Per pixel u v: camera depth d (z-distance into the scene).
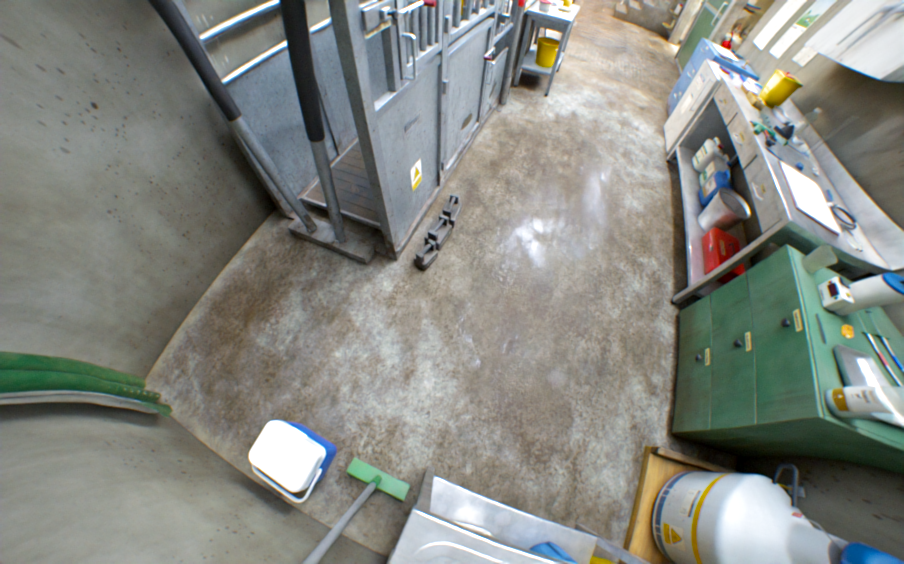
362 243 1.705
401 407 1.355
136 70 0.791
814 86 1.349
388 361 1.456
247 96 1.225
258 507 0.939
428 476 0.986
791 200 0.979
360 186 1.877
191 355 1.383
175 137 1.072
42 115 0.644
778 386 0.806
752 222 1.775
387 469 1.222
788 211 0.935
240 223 1.648
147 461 0.749
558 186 2.142
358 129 0.969
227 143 1.353
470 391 1.410
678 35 4.427
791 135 1.273
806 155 1.224
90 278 0.898
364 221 1.753
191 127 1.126
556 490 1.211
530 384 1.441
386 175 1.205
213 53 1.045
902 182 0.896
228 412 1.272
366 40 1.810
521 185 2.118
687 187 1.985
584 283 1.744
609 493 1.205
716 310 1.309
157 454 0.830
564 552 0.846
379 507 1.144
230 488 0.952
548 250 1.846
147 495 0.607
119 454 0.677
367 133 0.970
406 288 1.659
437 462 1.250
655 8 4.494
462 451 1.278
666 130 2.586
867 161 1.009
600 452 1.295
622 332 1.603
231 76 1.086
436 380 1.426
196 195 1.301
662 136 2.660
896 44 0.930
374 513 1.131
